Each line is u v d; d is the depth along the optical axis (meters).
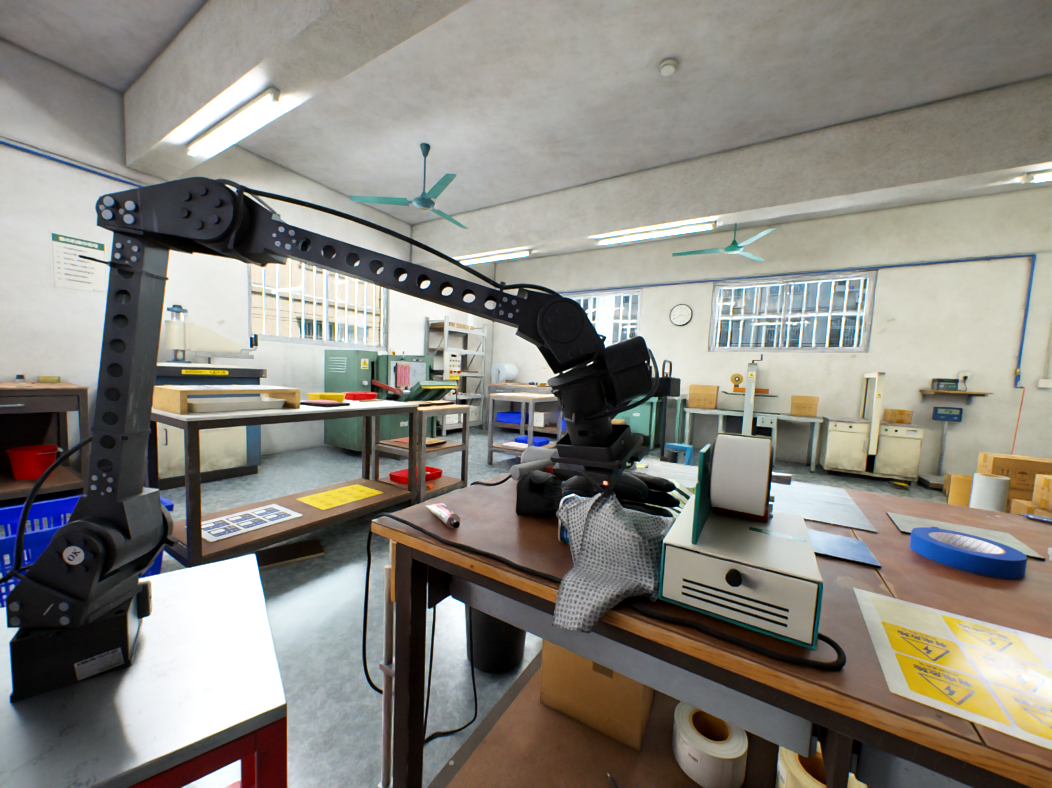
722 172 3.589
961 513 0.851
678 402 5.350
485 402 7.626
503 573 0.525
